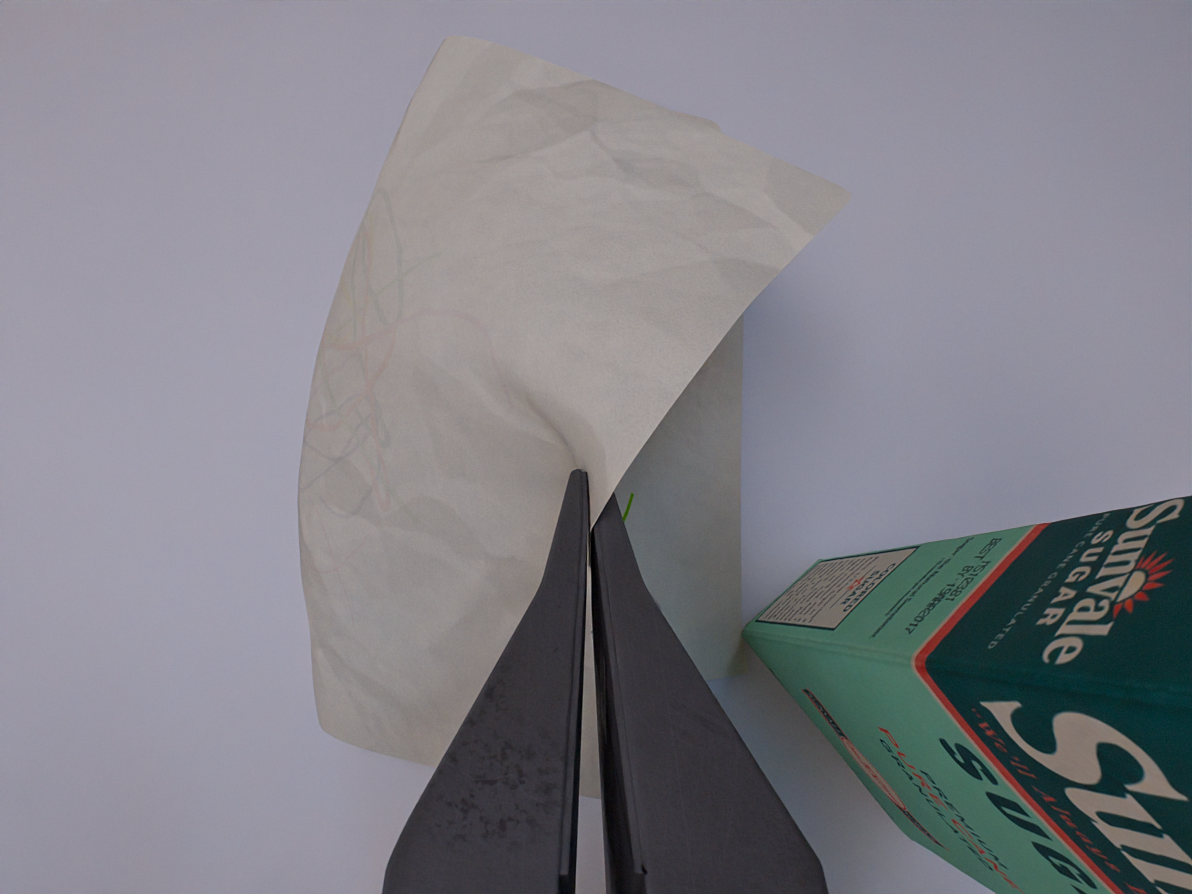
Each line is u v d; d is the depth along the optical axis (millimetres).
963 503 230
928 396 239
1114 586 80
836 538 224
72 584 207
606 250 134
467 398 140
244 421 224
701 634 204
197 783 195
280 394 227
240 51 262
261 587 211
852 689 141
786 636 172
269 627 208
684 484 209
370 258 169
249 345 231
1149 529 84
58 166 245
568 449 131
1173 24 298
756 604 218
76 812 190
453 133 176
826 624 155
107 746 196
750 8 280
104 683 201
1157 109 281
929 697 107
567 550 108
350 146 252
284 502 218
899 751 135
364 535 168
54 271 234
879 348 242
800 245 137
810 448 232
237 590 210
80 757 194
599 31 272
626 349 118
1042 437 237
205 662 204
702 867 71
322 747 200
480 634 165
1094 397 243
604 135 164
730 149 161
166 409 224
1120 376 245
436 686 171
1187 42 295
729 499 220
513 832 74
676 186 149
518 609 160
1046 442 237
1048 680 75
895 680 117
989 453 235
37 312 230
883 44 279
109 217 241
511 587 158
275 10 268
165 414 223
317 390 175
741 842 73
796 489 228
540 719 85
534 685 89
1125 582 78
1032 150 270
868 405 237
